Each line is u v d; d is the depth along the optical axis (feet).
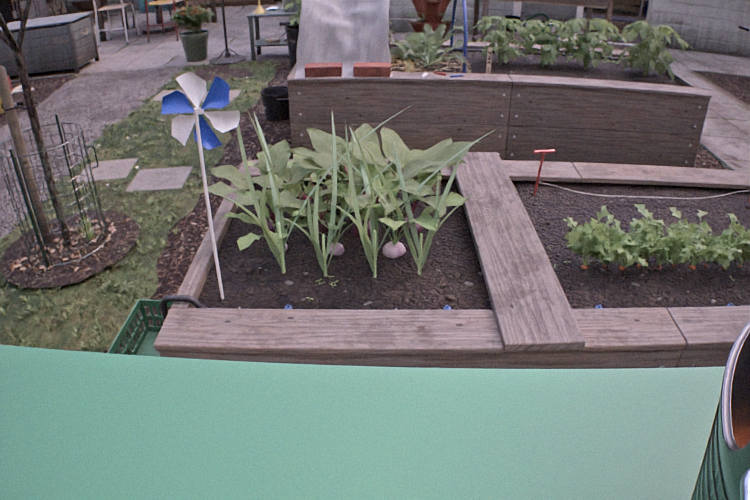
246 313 4.322
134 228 8.545
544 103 9.974
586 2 15.081
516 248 4.955
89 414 1.729
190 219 8.932
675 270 5.046
